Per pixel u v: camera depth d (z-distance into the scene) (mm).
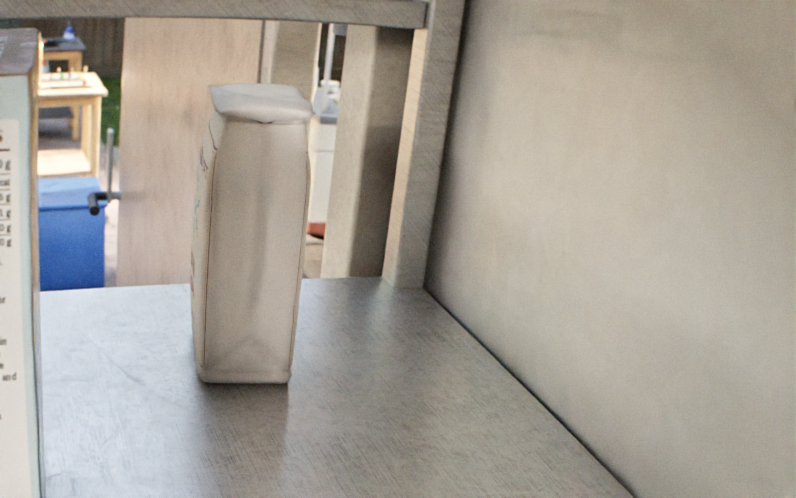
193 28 1040
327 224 825
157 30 1275
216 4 593
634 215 515
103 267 4724
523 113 605
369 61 709
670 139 478
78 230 4580
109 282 4887
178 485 491
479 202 672
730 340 456
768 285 427
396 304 715
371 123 733
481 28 639
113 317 648
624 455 548
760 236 428
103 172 6506
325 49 9802
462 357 651
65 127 7499
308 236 5744
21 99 318
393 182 766
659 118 483
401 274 737
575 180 562
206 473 503
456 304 721
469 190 684
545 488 525
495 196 651
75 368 583
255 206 524
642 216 509
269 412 562
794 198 404
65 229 4555
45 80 5756
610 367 552
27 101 319
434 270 748
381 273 806
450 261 722
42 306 653
